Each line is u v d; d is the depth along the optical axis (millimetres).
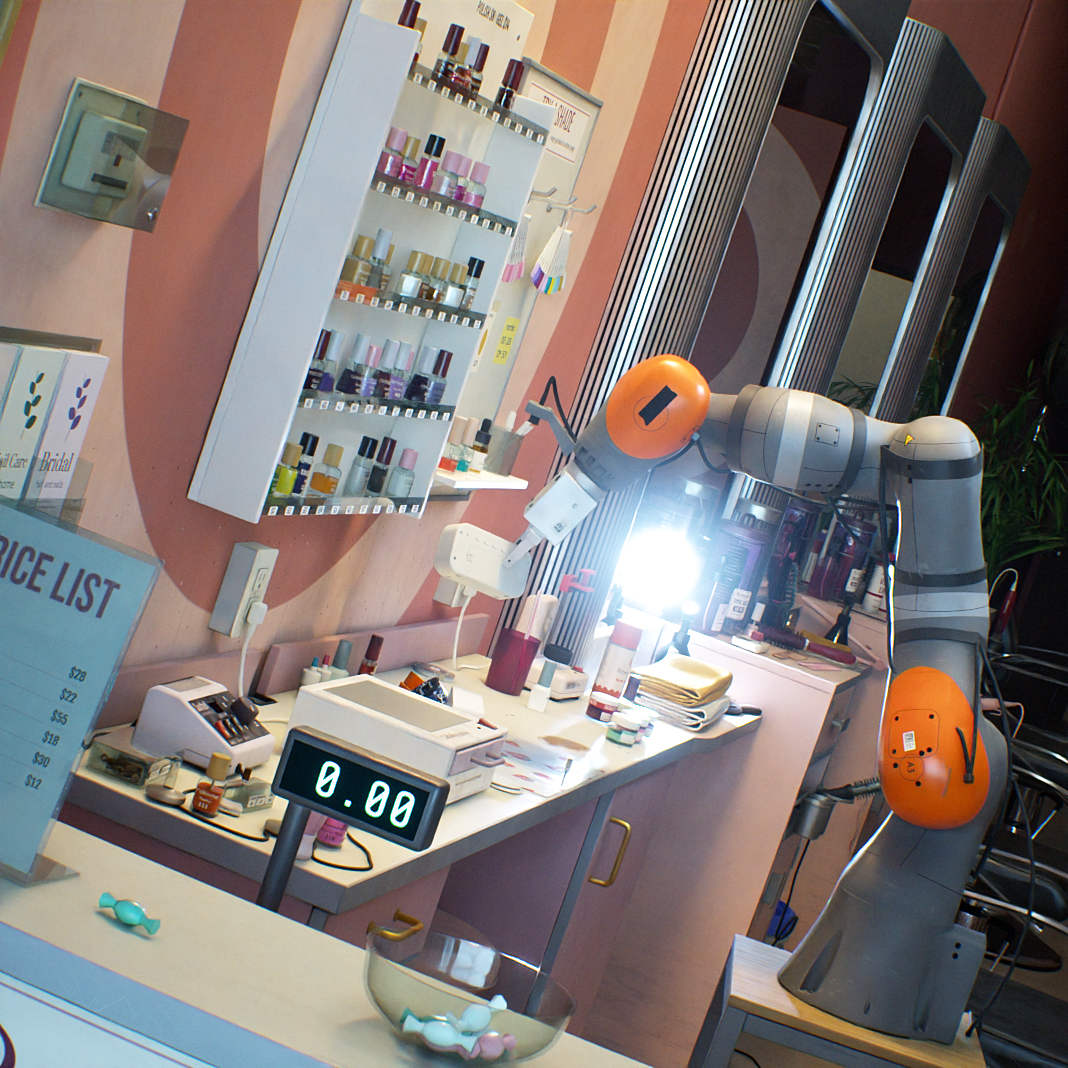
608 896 4323
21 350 2568
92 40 2517
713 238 4715
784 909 6332
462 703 3643
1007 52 8388
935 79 6313
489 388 4150
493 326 4054
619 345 4698
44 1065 1709
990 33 7907
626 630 4792
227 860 2799
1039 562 12289
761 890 5391
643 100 4467
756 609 5583
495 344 4097
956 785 3555
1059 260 12366
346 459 3614
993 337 10786
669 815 5438
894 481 3668
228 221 2988
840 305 6276
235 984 1628
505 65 3664
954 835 3668
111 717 3106
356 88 3092
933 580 3629
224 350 3111
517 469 4528
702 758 5419
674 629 5431
